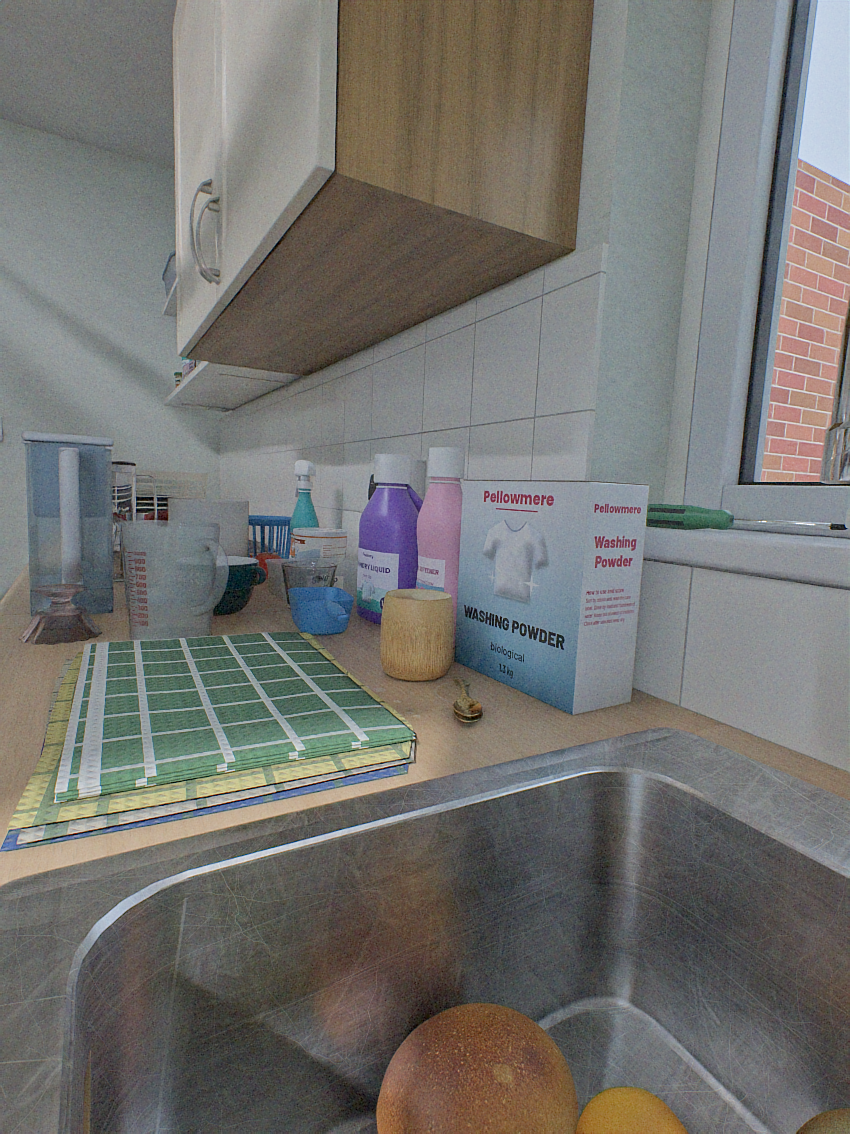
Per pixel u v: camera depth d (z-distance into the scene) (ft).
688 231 2.362
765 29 2.087
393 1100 1.040
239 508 3.809
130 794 1.165
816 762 1.544
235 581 2.839
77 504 2.593
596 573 1.768
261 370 5.003
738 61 2.171
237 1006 1.037
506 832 1.313
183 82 4.105
